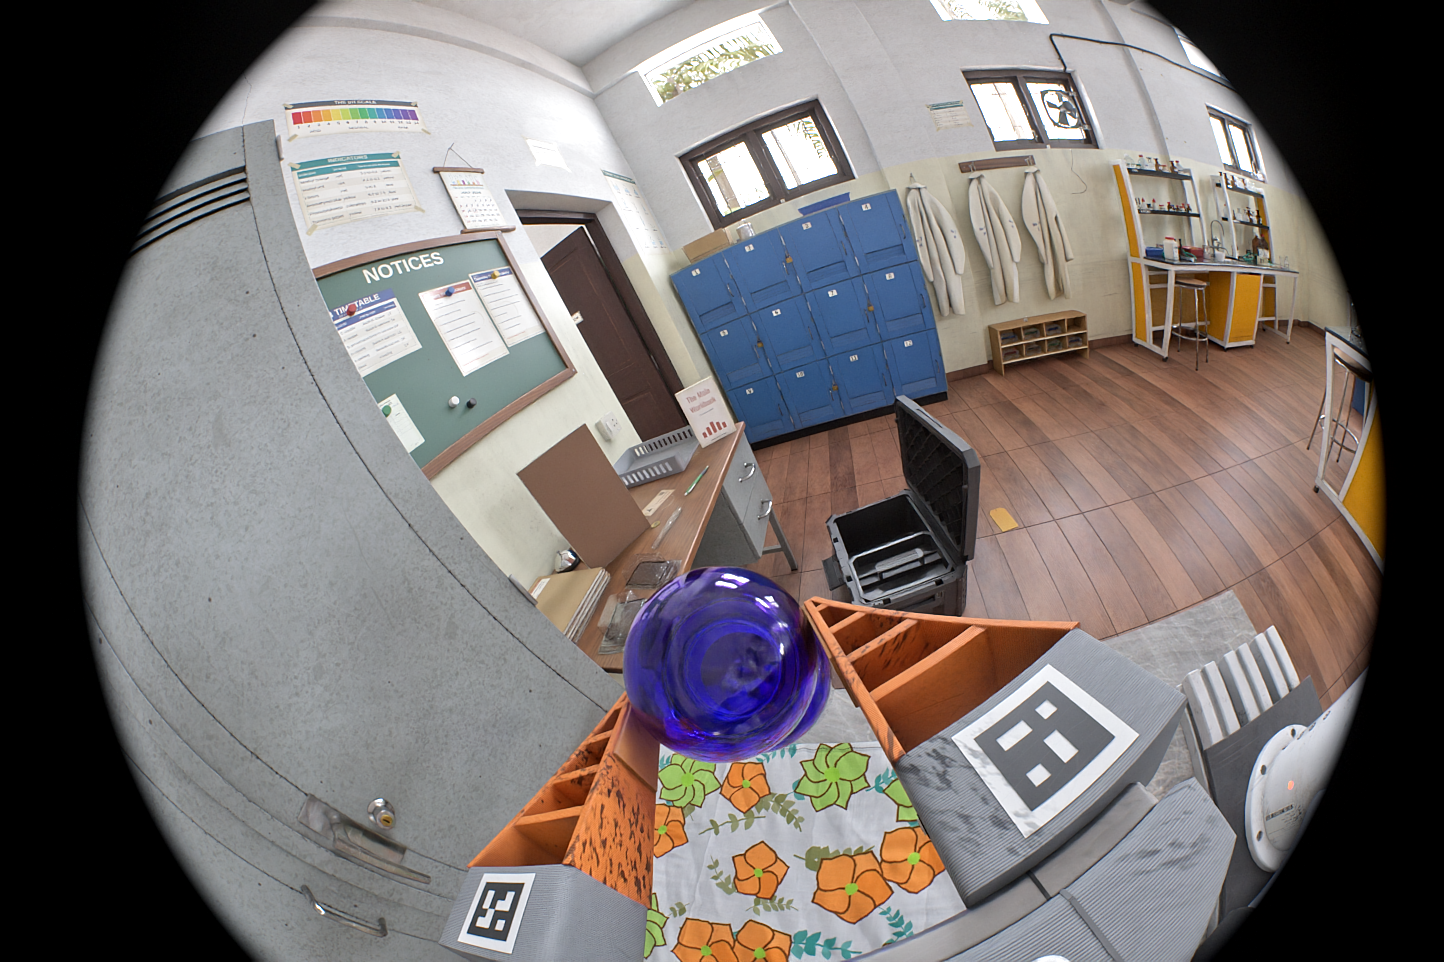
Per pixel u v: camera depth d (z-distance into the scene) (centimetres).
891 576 121.8
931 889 16.9
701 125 175.0
